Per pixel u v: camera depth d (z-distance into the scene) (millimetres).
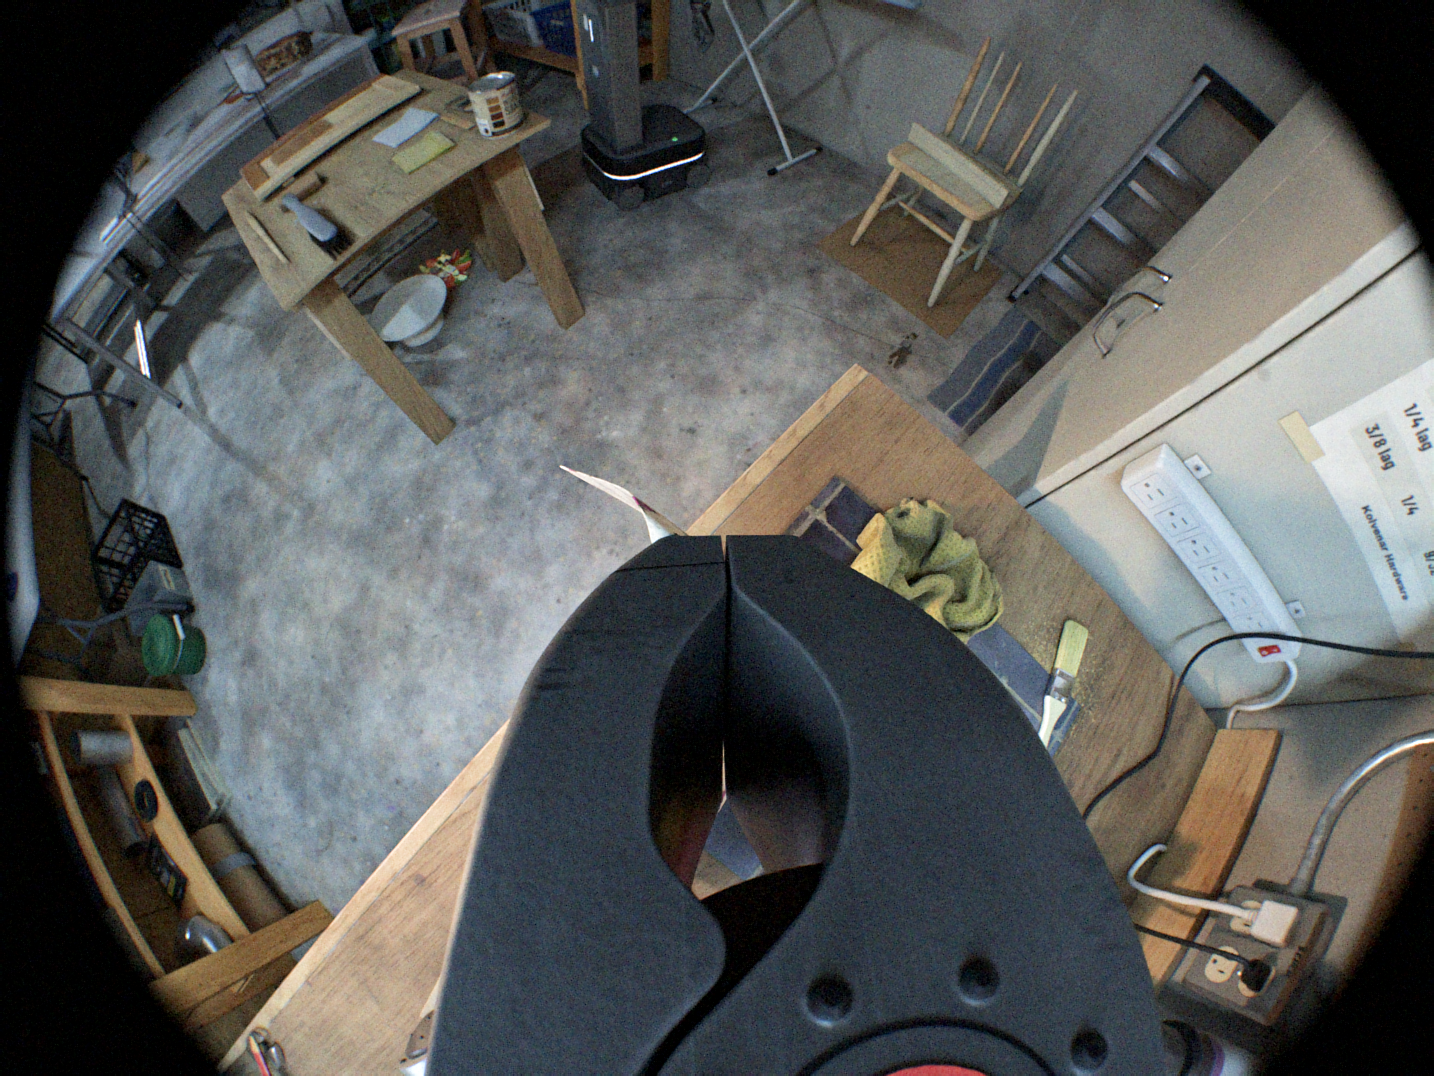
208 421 1276
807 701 64
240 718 1054
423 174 753
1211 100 707
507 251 1381
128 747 691
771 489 440
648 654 61
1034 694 413
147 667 873
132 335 1327
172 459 1217
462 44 1339
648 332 1507
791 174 1797
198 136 696
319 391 1353
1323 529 233
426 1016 206
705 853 358
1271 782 320
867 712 53
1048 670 423
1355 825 195
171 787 928
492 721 1175
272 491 1248
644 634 65
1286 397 210
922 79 1337
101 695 644
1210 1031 187
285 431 1304
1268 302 205
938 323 1636
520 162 979
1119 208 1242
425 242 1552
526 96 1880
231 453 1259
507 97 713
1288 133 251
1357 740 241
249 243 685
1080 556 503
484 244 1430
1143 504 352
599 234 1609
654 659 60
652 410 1437
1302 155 206
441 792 1107
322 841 1008
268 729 1065
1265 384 219
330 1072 233
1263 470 258
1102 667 429
